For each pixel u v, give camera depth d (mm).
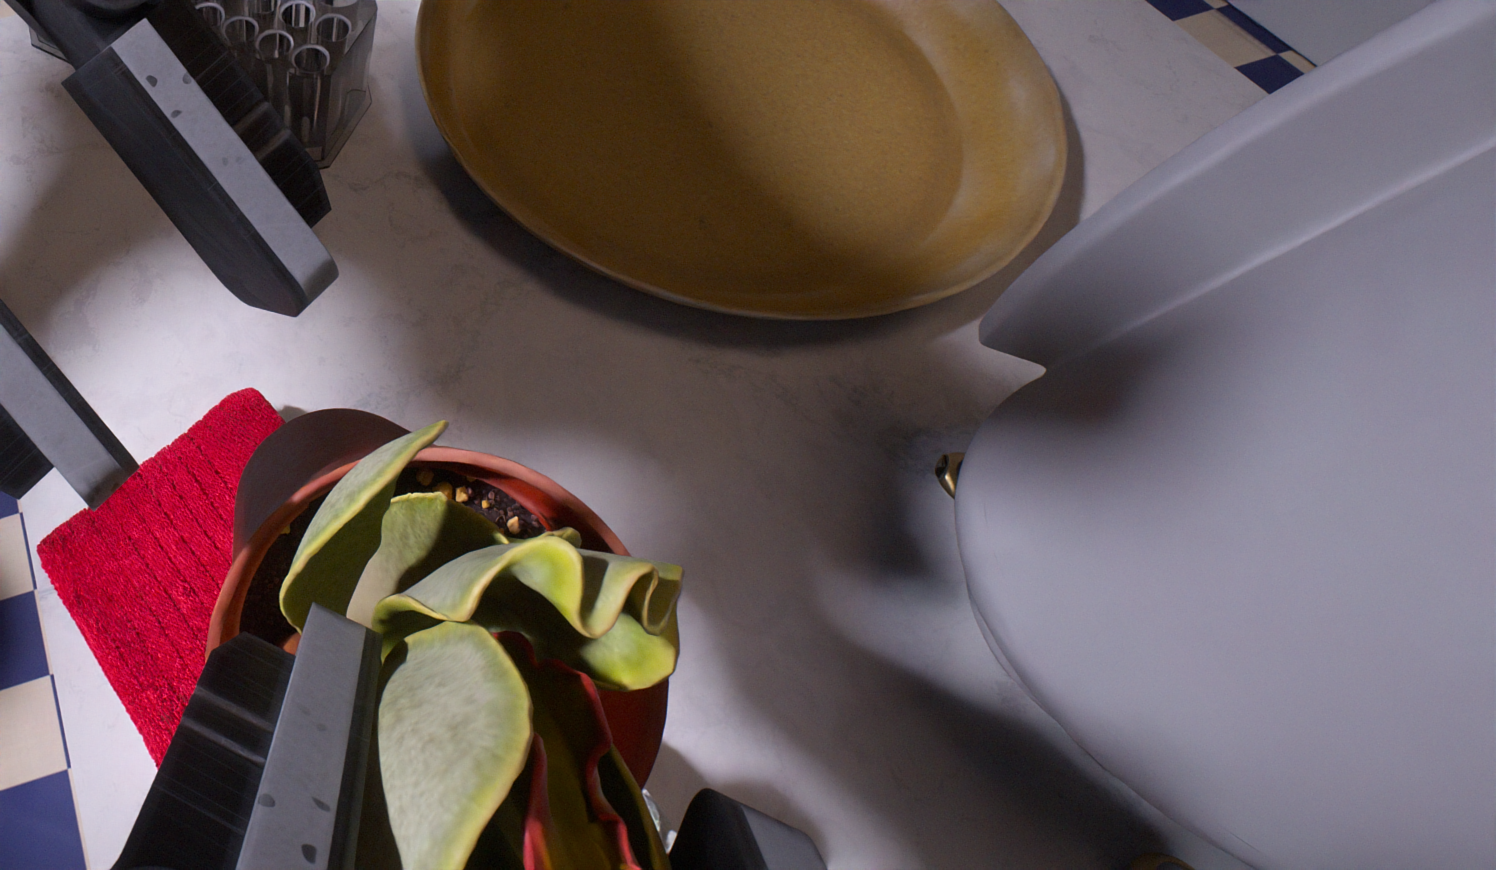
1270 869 209
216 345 375
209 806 64
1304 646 175
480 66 428
